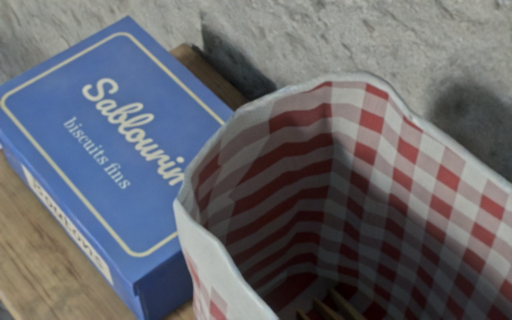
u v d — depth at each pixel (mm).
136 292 426
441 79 396
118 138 471
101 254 436
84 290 482
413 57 405
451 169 331
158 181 453
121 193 449
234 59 568
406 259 406
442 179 339
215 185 356
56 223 510
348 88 346
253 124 348
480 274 361
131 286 420
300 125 360
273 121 353
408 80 416
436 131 326
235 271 288
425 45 394
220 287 309
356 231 413
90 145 469
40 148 469
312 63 487
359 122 359
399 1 391
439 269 387
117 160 462
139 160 462
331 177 399
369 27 420
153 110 483
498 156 392
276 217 405
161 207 443
